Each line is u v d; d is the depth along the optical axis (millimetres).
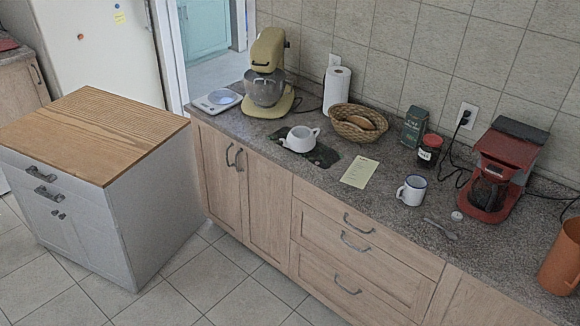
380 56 1888
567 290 1266
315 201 1790
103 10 2677
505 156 1372
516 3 1439
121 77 2976
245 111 2034
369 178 1703
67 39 2582
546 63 1462
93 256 2229
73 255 2363
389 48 1840
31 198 2197
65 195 1987
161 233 2286
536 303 1263
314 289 2125
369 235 1659
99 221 1974
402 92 1898
